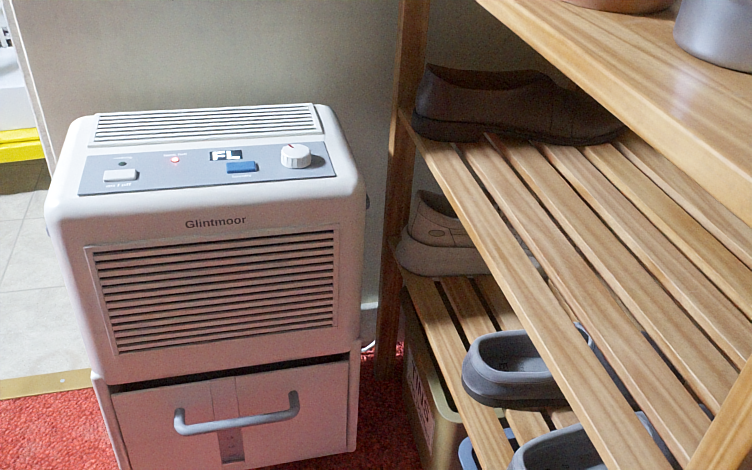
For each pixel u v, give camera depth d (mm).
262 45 798
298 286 712
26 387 1025
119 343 697
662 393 433
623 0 420
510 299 513
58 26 729
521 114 705
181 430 758
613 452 392
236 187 637
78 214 601
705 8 348
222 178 642
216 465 867
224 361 757
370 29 820
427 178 980
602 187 654
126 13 738
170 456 833
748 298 521
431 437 861
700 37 355
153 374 742
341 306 750
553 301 504
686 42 364
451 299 804
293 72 828
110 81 779
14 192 1479
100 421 985
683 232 595
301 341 768
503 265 538
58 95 774
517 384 640
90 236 615
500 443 629
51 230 608
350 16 803
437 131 706
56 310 1174
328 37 812
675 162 297
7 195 1468
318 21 797
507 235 574
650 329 492
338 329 772
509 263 541
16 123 1409
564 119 711
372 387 1072
